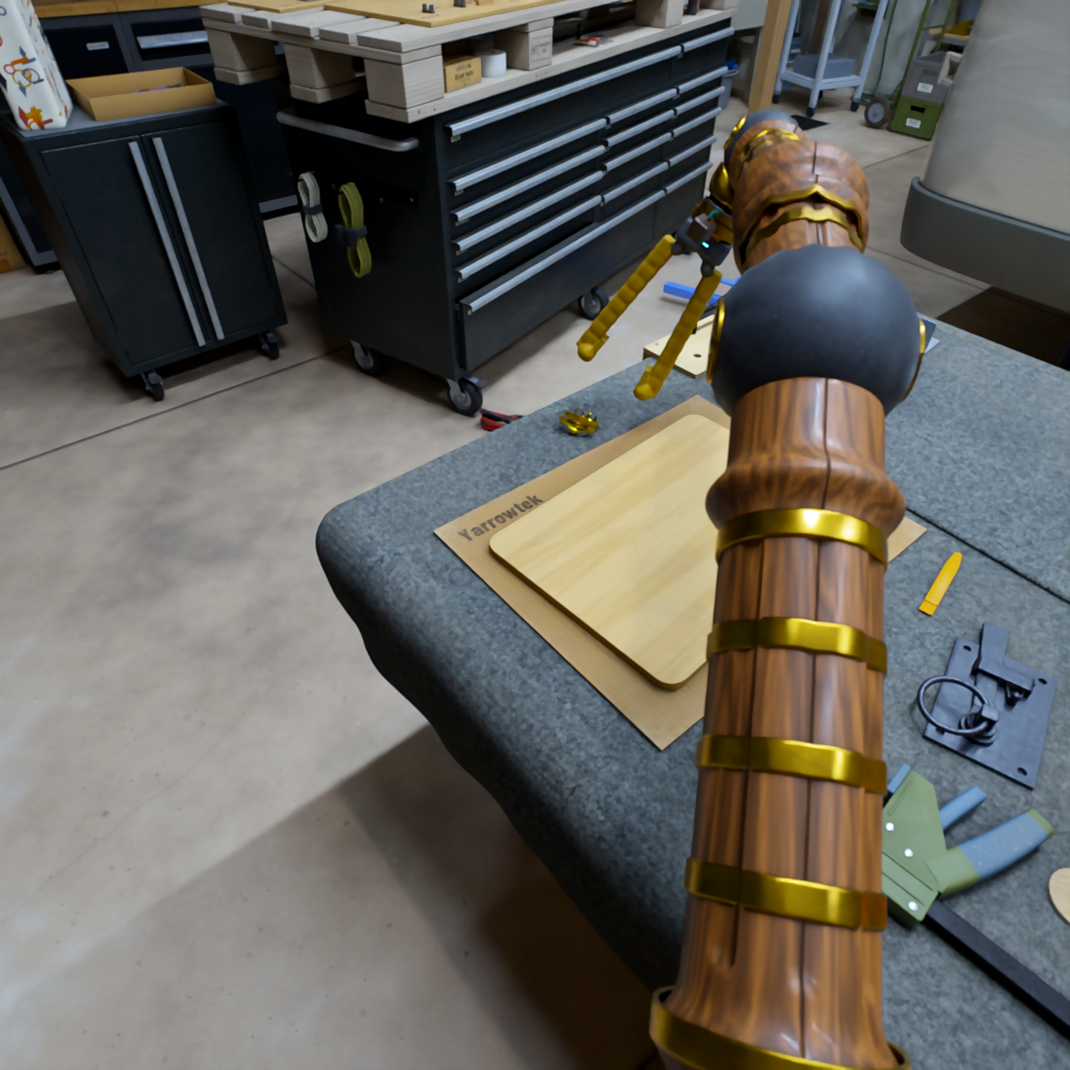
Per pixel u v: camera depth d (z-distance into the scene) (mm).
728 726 359
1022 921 609
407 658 877
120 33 2947
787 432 398
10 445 2355
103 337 2414
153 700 1674
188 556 2008
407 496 986
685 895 625
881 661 366
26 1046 1199
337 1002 1248
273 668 1744
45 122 1968
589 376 2712
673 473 1005
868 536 376
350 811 1492
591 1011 1245
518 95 2052
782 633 356
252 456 2334
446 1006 1247
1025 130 2077
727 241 918
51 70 1997
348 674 1736
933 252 2451
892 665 797
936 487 1011
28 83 1907
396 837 1455
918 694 739
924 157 4713
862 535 374
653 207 3026
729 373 441
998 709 752
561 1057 1197
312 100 1854
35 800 1498
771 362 416
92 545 2032
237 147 2270
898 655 807
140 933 1321
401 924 1339
